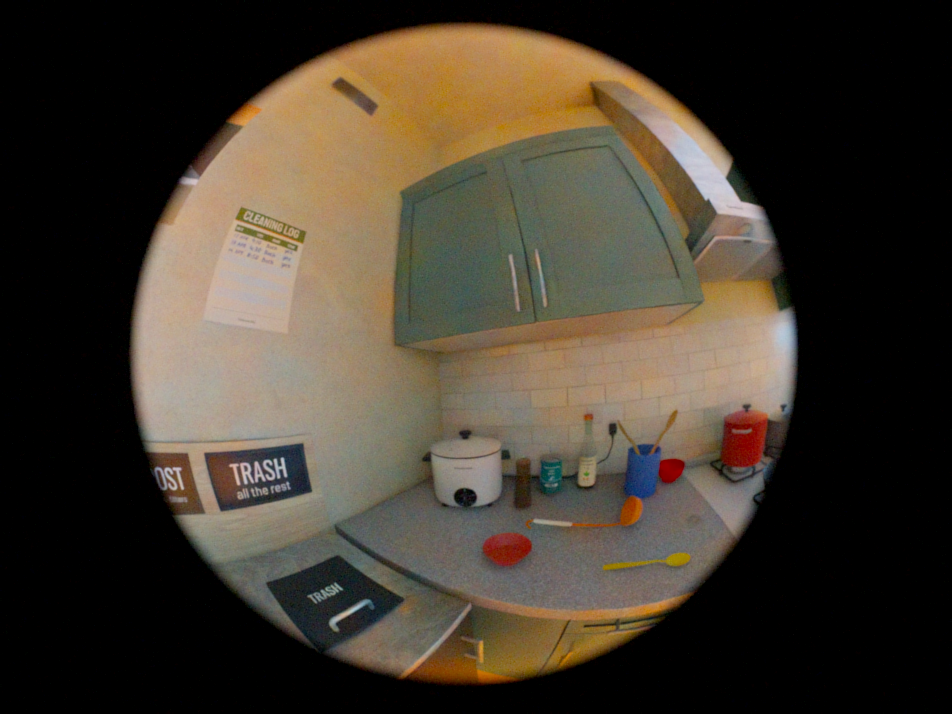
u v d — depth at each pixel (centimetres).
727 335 47.2
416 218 84.8
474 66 55.6
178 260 17.3
